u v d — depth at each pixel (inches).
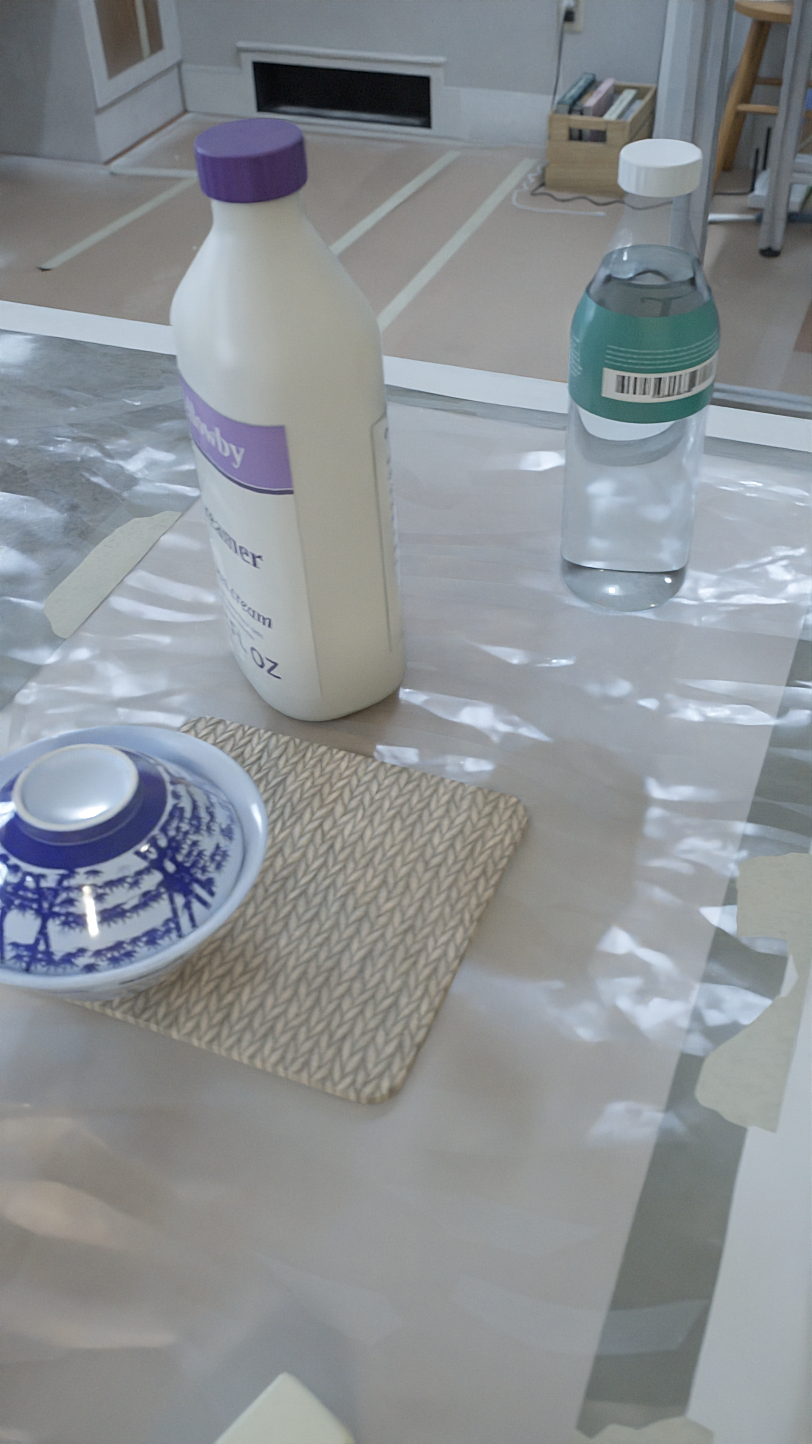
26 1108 17.74
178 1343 15.37
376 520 20.99
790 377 107.09
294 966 19.15
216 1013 18.58
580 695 23.64
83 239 132.30
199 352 19.22
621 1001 18.73
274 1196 16.70
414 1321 15.48
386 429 20.39
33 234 133.63
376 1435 14.57
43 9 139.30
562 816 21.45
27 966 16.75
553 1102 17.56
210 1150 17.20
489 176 142.05
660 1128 17.21
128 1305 15.72
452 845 20.82
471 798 21.57
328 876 20.41
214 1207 16.61
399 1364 15.12
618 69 140.70
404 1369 15.08
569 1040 18.28
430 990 18.77
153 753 19.64
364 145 150.21
